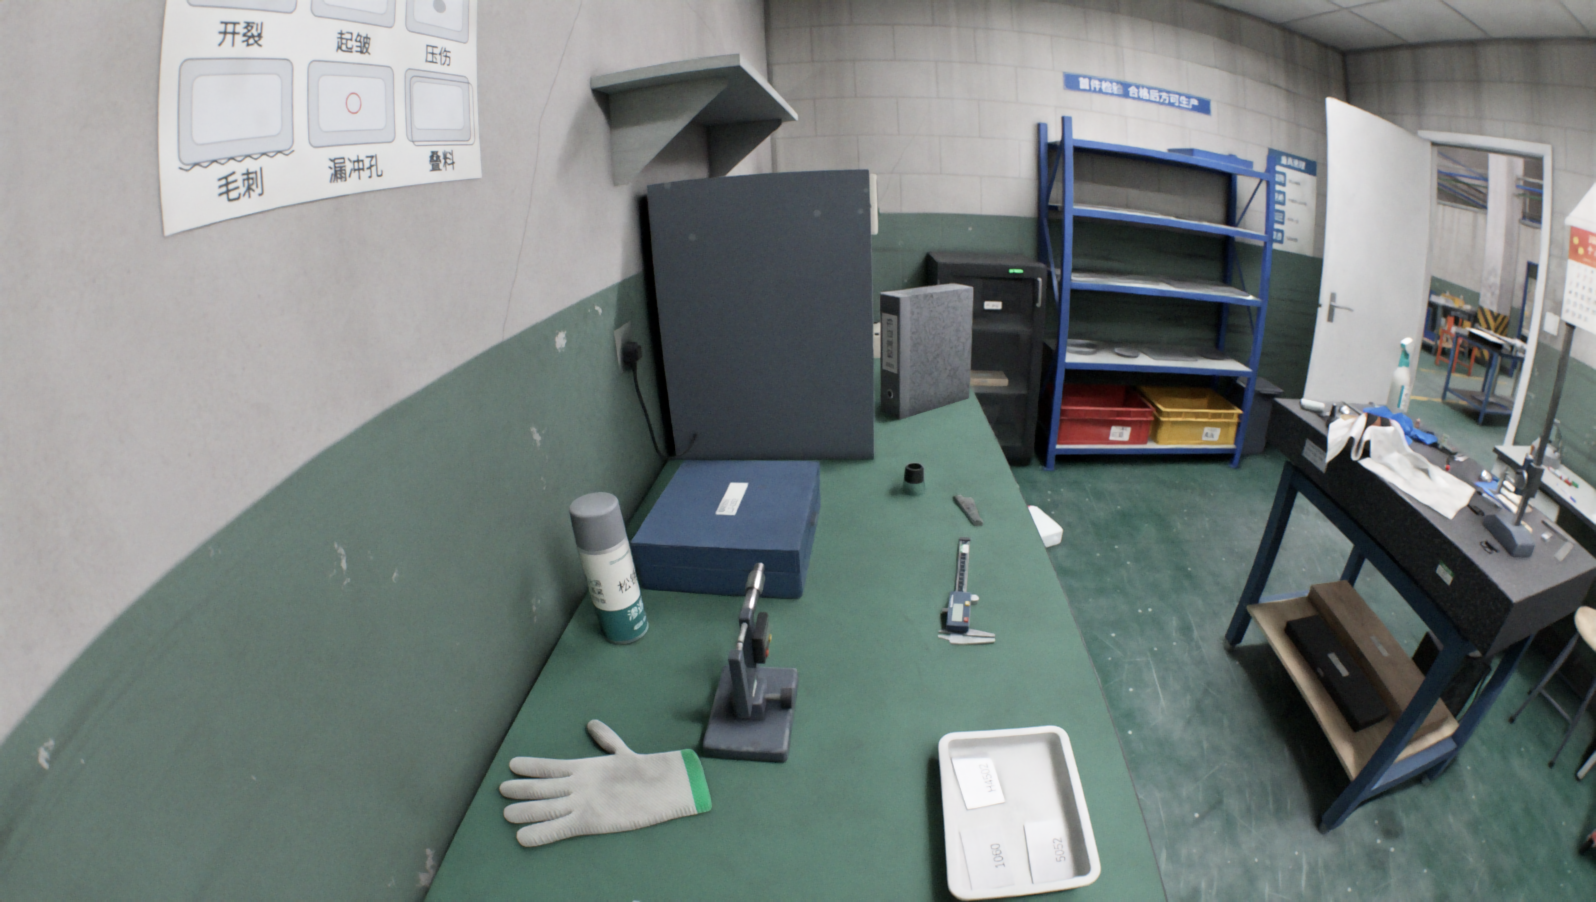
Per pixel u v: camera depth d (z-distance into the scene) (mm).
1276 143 2351
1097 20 2248
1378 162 1687
